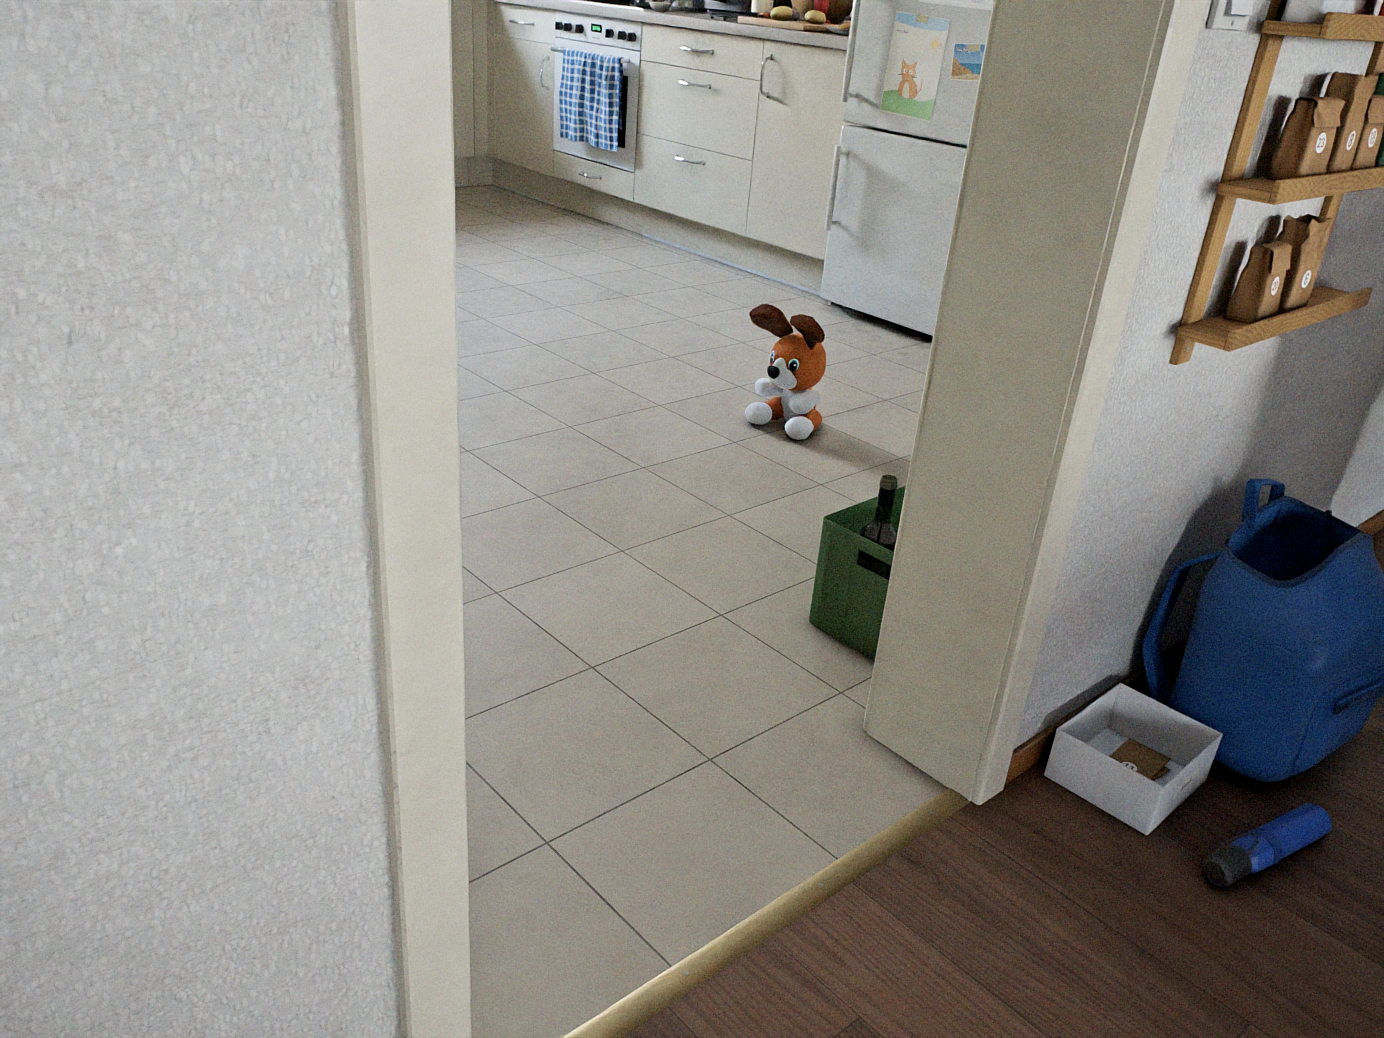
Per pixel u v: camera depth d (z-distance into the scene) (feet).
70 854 2.324
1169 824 5.356
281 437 2.275
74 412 1.992
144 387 2.056
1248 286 4.898
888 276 12.250
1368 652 5.449
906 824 5.205
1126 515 5.319
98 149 1.856
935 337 4.886
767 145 13.468
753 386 10.546
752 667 6.300
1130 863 5.095
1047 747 5.704
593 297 12.895
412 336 2.329
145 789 2.382
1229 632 5.471
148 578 2.204
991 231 4.530
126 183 1.904
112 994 2.530
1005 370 4.643
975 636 5.115
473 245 14.716
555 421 9.394
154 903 2.510
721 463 8.856
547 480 8.332
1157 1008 4.371
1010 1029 4.233
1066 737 5.461
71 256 1.891
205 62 1.912
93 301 1.942
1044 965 4.523
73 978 2.446
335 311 2.247
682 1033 4.111
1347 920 4.873
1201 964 4.589
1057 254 4.335
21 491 1.984
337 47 2.049
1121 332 4.553
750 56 13.321
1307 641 5.232
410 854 2.922
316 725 2.617
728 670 6.255
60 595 2.102
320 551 2.441
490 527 7.589
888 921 4.674
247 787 2.556
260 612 2.401
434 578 2.618
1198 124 4.306
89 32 1.784
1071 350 4.391
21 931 2.318
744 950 4.474
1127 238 4.183
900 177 11.806
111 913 2.446
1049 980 4.456
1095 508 5.053
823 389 10.616
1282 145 4.647
